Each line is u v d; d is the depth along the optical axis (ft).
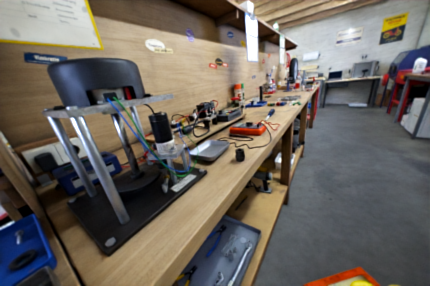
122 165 1.817
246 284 2.409
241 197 4.205
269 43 7.299
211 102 3.461
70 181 1.306
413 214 3.895
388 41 13.118
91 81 0.804
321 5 11.813
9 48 1.481
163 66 2.855
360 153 6.862
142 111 2.627
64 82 0.792
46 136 1.747
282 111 3.425
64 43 1.267
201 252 2.948
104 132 2.206
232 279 2.409
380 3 12.624
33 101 1.640
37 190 1.519
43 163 1.458
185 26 3.162
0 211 5.585
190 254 0.844
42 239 0.940
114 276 0.705
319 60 16.093
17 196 1.111
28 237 0.970
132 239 0.873
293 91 6.850
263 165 5.587
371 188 4.873
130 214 1.013
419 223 3.667
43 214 1.161
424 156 6.079
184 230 0.886
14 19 1.059
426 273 2.811
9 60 1.489
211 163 1.592
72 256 0.822
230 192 1.158
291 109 3.501
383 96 12.888
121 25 2.225
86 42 1.378
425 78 7.103
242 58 5.301
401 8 12.157
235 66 4.979
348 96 15.876
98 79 0.814
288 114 3.106
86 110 0.720
